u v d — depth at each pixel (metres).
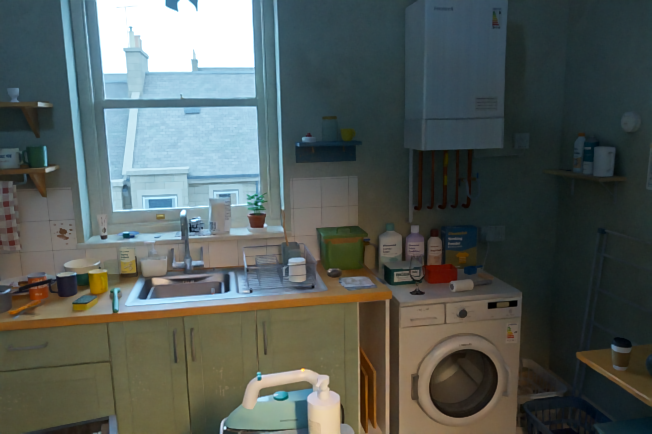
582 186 2.961
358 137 2.899
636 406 2.649
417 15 2.653
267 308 2.320
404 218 3.025
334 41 2.791
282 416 1.421
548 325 3.316
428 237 3.071
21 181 2.627
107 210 2.910
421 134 2.684
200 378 2.339
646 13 2.459
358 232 2.752
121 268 2.691
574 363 3.112
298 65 2.778
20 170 2.416
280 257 2.923
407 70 2.834
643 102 2.504
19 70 2.545
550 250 3.231
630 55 2.568
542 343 3.330
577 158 2.839
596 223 2.865
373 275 2.658
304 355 2.419
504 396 2.639
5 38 2.512
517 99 3.031
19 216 2.645
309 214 2.912
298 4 2.727
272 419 1.422
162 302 2.312
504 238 3.161
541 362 3.352
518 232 3.172
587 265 2.954
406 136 2.902
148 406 2.325
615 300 2.754
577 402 2.772
